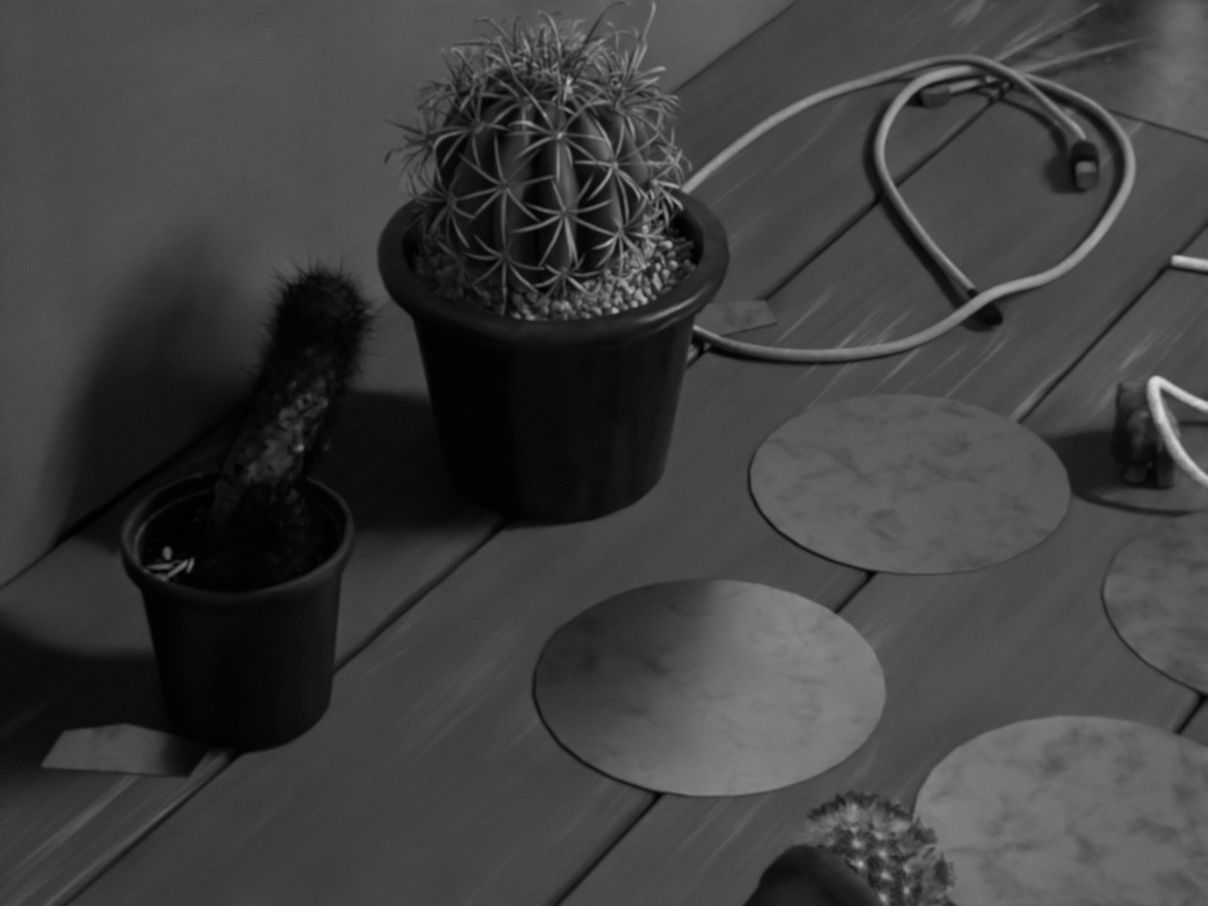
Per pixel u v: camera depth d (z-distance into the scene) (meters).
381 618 1.261
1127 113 1.636
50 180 1.238
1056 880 1.127
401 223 1.311
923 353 1.436
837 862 1.050
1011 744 1.193
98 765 1.180
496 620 1.261
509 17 1.503
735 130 1.621
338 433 1.376
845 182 1.573
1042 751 1.189
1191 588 1.279
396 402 1.398
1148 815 1.158
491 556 1.299
